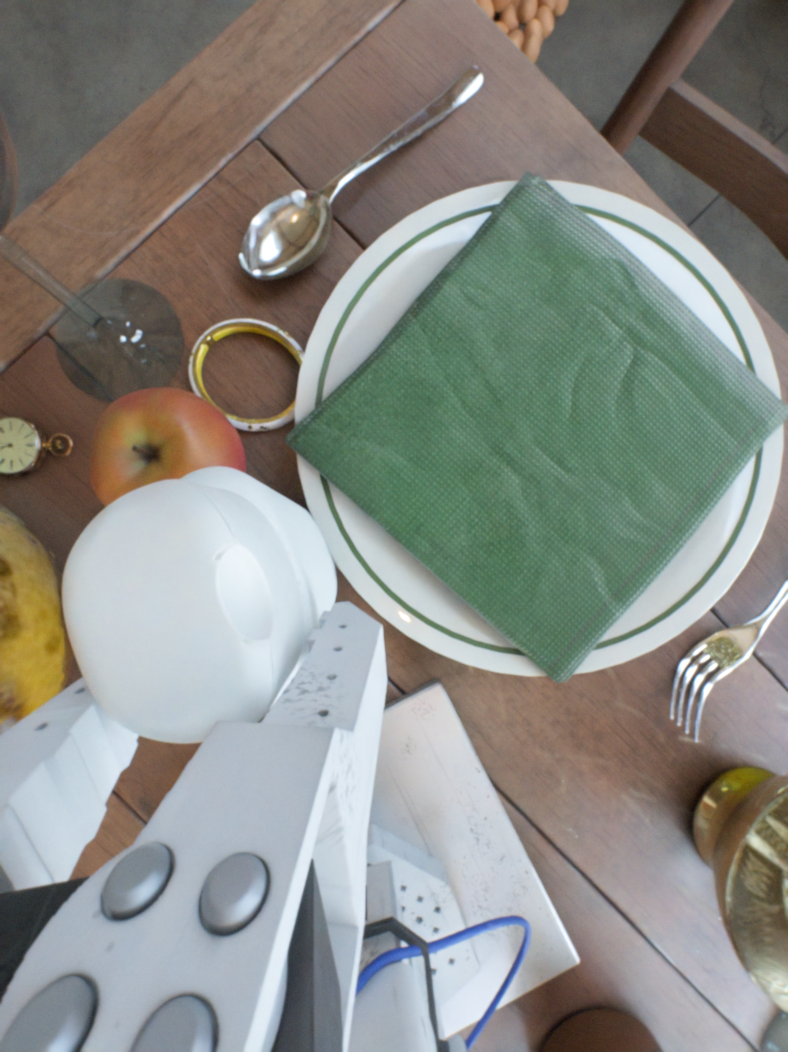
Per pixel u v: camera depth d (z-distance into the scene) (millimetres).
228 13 988
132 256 236
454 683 241
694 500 218
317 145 241
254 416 238
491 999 230
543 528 213
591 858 244
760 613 238
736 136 372
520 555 212
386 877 185
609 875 244
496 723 242
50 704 81
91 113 973
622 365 216
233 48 239
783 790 196
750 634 237
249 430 233
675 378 217
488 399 214
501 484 213
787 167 371
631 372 216
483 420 214
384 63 243
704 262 225
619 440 216
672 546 218
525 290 215
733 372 218
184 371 237
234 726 56
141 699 68
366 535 219
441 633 218
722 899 195
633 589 217
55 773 68
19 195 964
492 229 216
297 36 241
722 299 226
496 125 245
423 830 230
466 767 231
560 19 1021
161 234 237
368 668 81
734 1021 246
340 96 241
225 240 238
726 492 228
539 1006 242
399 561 221
